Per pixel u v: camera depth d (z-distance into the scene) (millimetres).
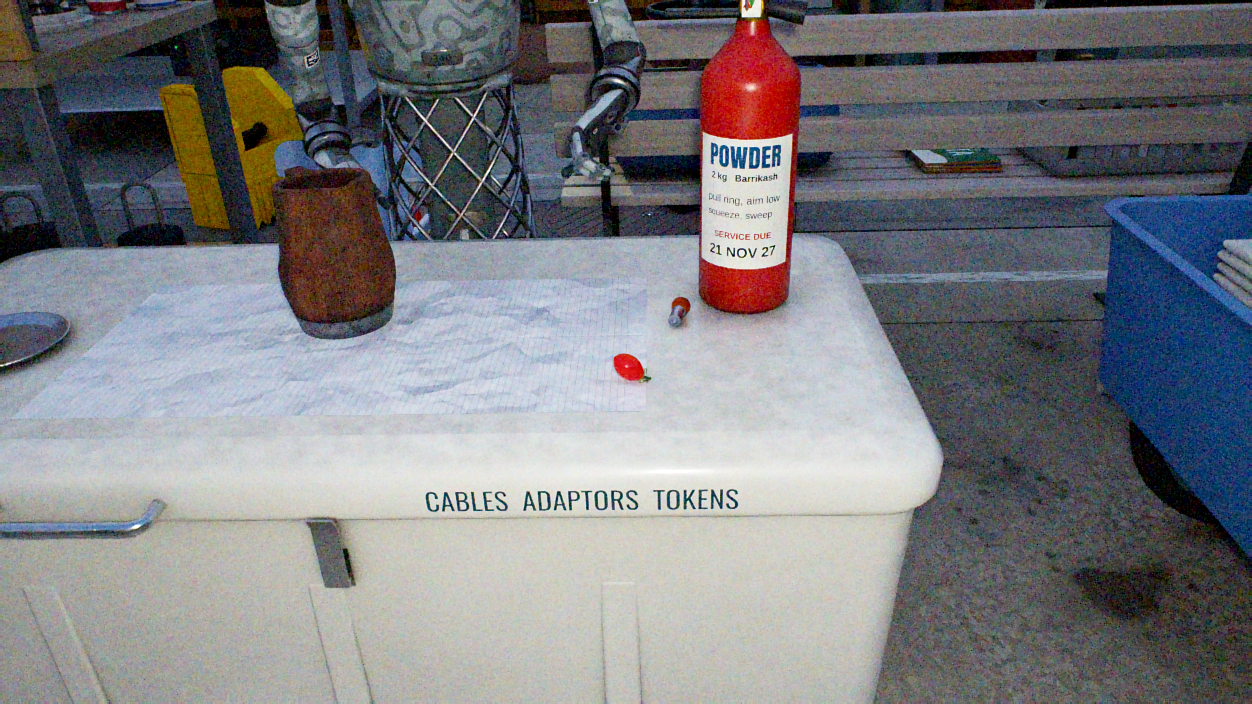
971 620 1472
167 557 928
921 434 870
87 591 954
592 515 869
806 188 1984
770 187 1016
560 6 6809
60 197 1675
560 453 859
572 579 929
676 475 849
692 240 1304
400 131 1688
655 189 2009
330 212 992
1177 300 1154
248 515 877
